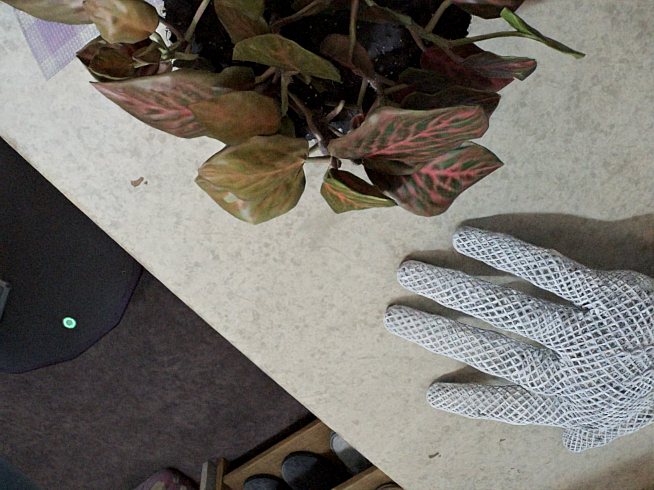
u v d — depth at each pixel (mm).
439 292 309
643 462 404
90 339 1075
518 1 170
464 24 198
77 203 302
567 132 297
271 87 179
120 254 1003
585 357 289
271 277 325
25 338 1068
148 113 171
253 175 169
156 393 1468
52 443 1530
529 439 387
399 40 199
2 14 260
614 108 292
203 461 1574
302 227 313
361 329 342
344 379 357
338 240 318
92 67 157
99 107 281
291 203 188
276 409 1504
